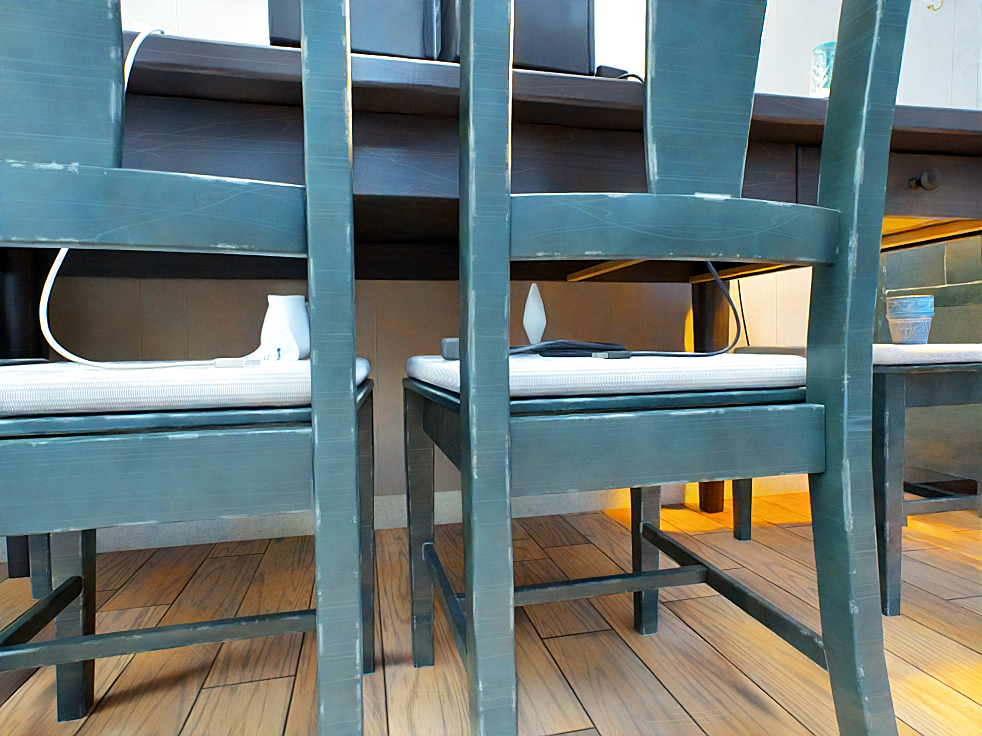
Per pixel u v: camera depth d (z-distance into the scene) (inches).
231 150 21.86
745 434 19.58
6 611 40.55
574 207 16.89
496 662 16.57
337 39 14.75
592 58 23.33
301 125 22.40
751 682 30.52
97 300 51.43
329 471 15.73
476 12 15.38
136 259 48.56
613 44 61.91
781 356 21.95
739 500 51.83
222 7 53.23
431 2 21.91
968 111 26.82
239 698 29.85
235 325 54.04
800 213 18.61
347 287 15.56
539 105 22.71
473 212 16.10
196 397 16.92
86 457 15.15
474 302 16.39
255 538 54.35
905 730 26.93
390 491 57.60
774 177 27.19
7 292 45.28
